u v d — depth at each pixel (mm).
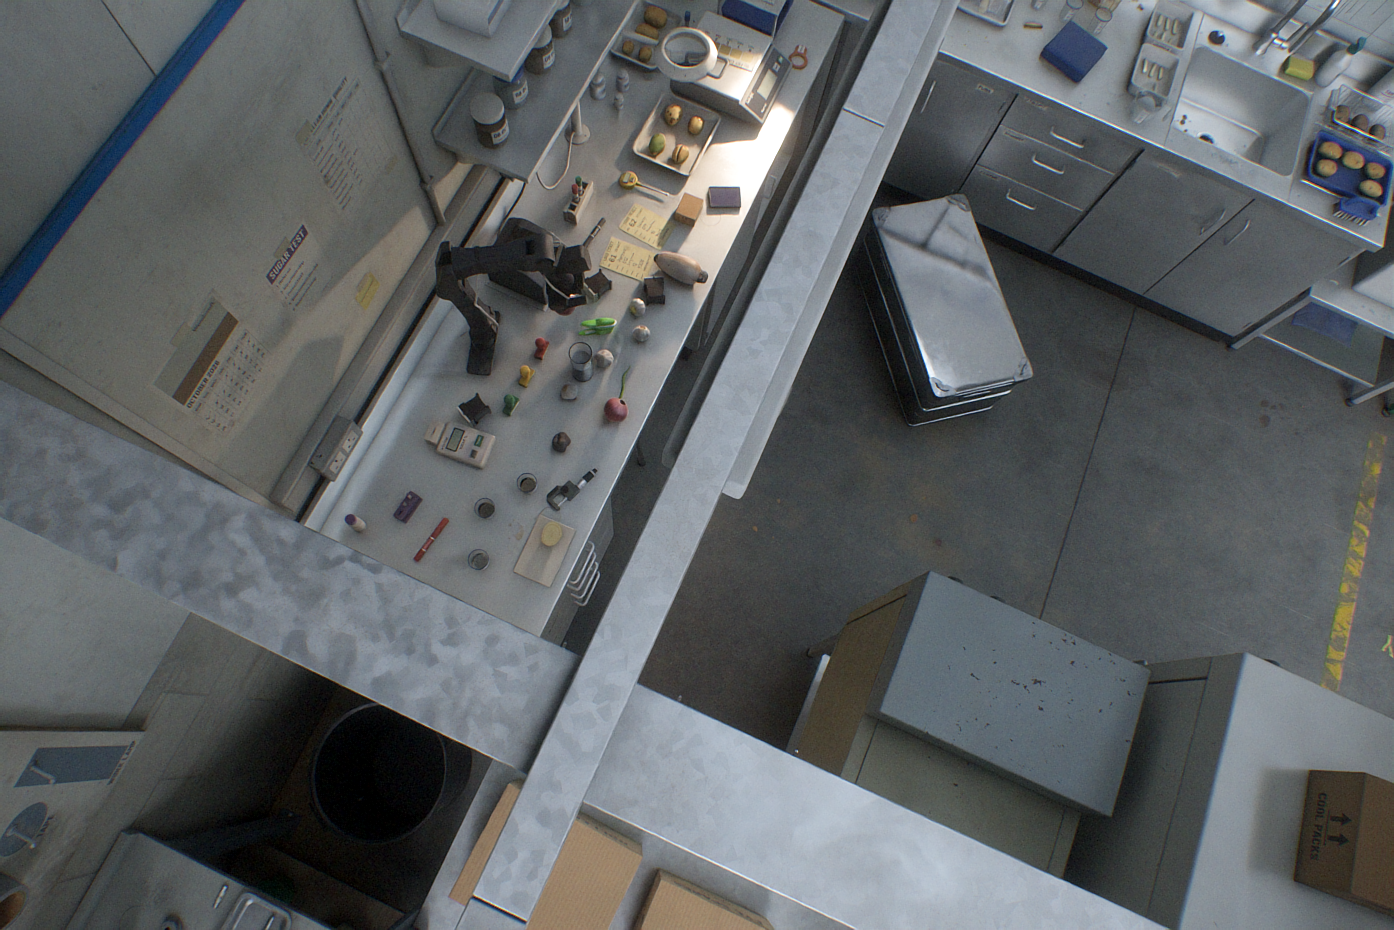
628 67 2756
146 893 2005
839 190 865
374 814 2728
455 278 2024
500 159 2029
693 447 777
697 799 725
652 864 1557
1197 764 1737
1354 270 3246
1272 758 1686
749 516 3307
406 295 2174
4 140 1035
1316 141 2850
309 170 1633
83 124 1132
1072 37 2875
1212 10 3002
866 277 3539
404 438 2360
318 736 2969
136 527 751
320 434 2058
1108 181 3120
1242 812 1652
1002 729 1860
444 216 2244
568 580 2306
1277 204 2836
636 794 723
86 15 1067
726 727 743
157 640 1820
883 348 3529
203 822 2417
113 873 1996
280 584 747
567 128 2666
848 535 3317
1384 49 2886
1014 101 2960
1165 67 2930
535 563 2281
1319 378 3676
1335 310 3209
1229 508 3472
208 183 1394
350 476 2309
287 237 1658
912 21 933
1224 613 3347
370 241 1958
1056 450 3483
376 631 743
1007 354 3193
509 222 2421
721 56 2444
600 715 707
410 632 745
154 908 1997
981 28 2916
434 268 2251
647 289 2492
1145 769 1904
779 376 858
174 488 763
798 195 918
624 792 722
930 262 3277
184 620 1890
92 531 747
